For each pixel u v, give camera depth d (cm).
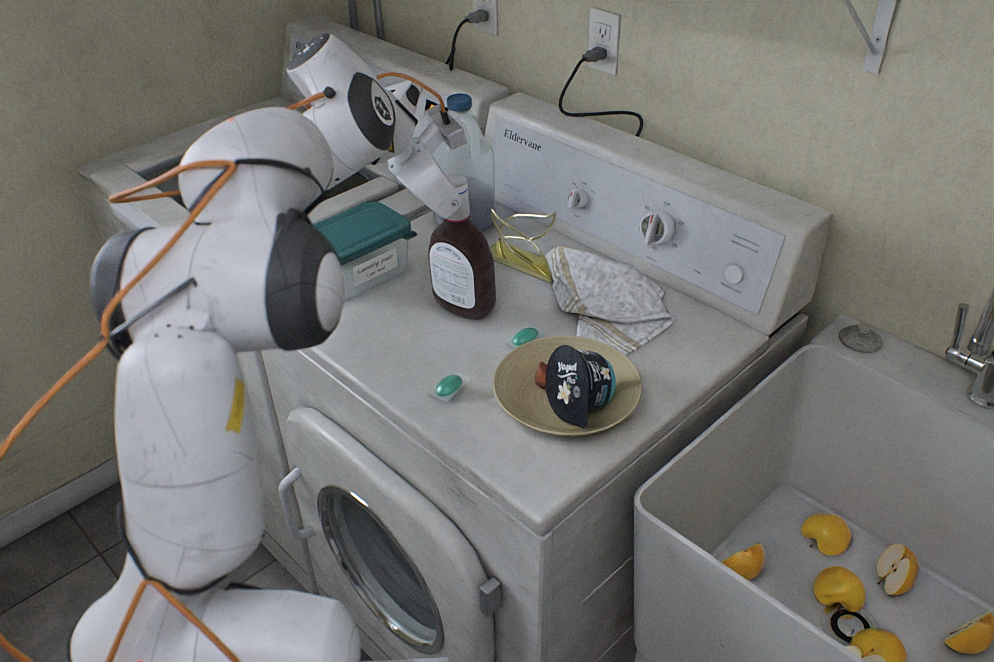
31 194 188.2
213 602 75.4
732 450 135.6
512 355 127.9
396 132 116.0
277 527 199.1
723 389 132.6
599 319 139.5
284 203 77.0
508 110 165.8
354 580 162.2
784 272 133.1
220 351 67.9
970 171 123.6
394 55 189.5
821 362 142.7
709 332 138.0
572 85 172.6
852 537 149.2
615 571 133.7
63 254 199.3
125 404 65.9
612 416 119.3
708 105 151.3
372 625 165.9
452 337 138.1
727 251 139.0
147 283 70.8
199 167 73.9
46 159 187.2
